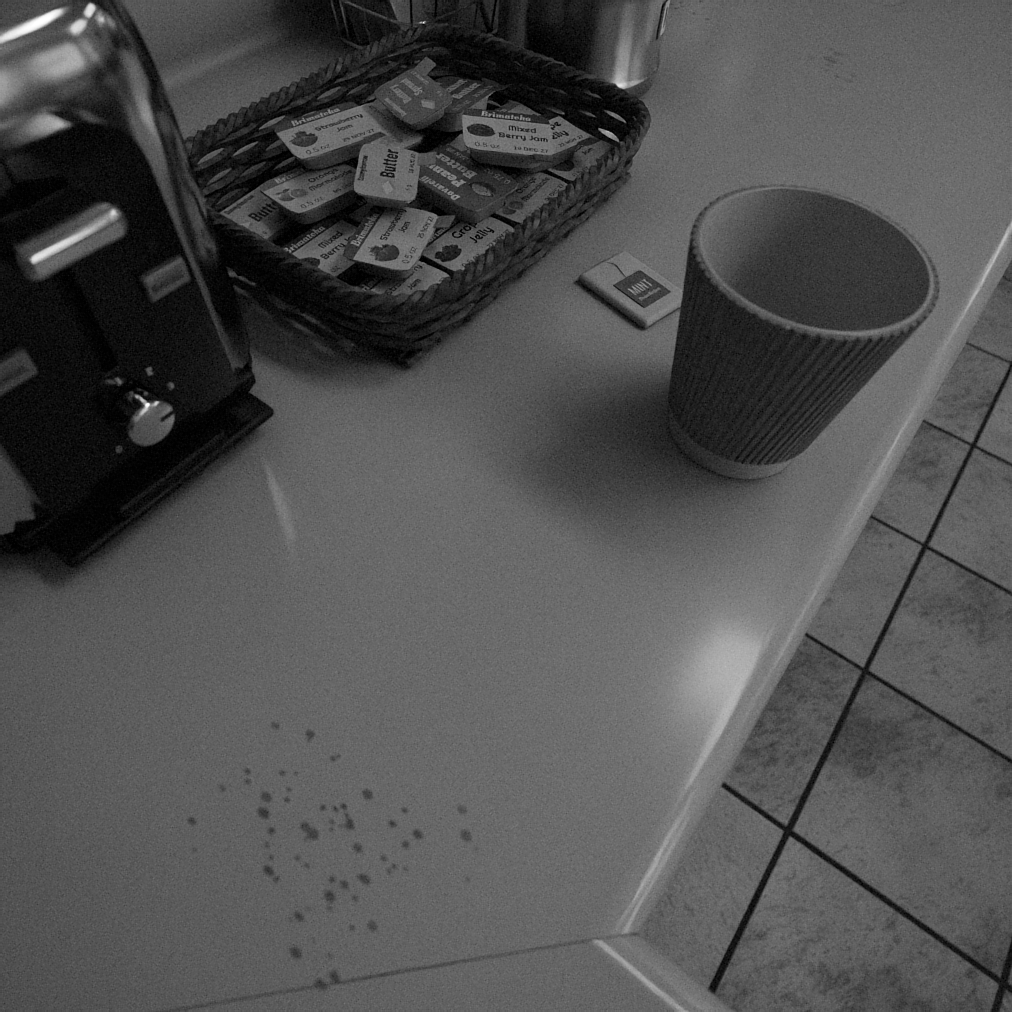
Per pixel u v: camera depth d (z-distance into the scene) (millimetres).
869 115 606
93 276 263
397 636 319
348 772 286
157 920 254
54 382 273
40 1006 239
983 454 1626
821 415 330
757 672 321
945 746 1243
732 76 631
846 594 1401
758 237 354
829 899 1099
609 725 303
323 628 320
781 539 360
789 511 370
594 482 374
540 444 386
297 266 380
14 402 264
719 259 354
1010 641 1365
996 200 545
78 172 240
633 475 378
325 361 411
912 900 1105
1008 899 1113
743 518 366
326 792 281
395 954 253
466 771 289
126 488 335
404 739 294
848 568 1435
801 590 345
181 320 306
